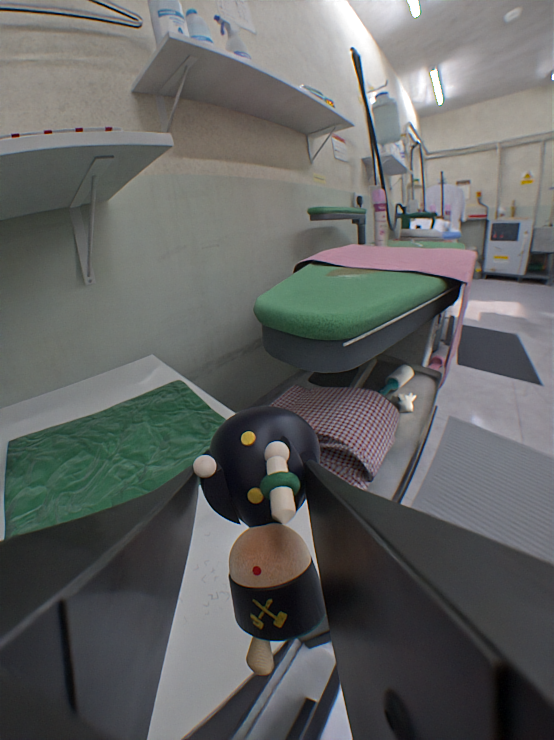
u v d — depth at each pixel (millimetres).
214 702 63
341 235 1081
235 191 683
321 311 257
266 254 795
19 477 252
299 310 275
